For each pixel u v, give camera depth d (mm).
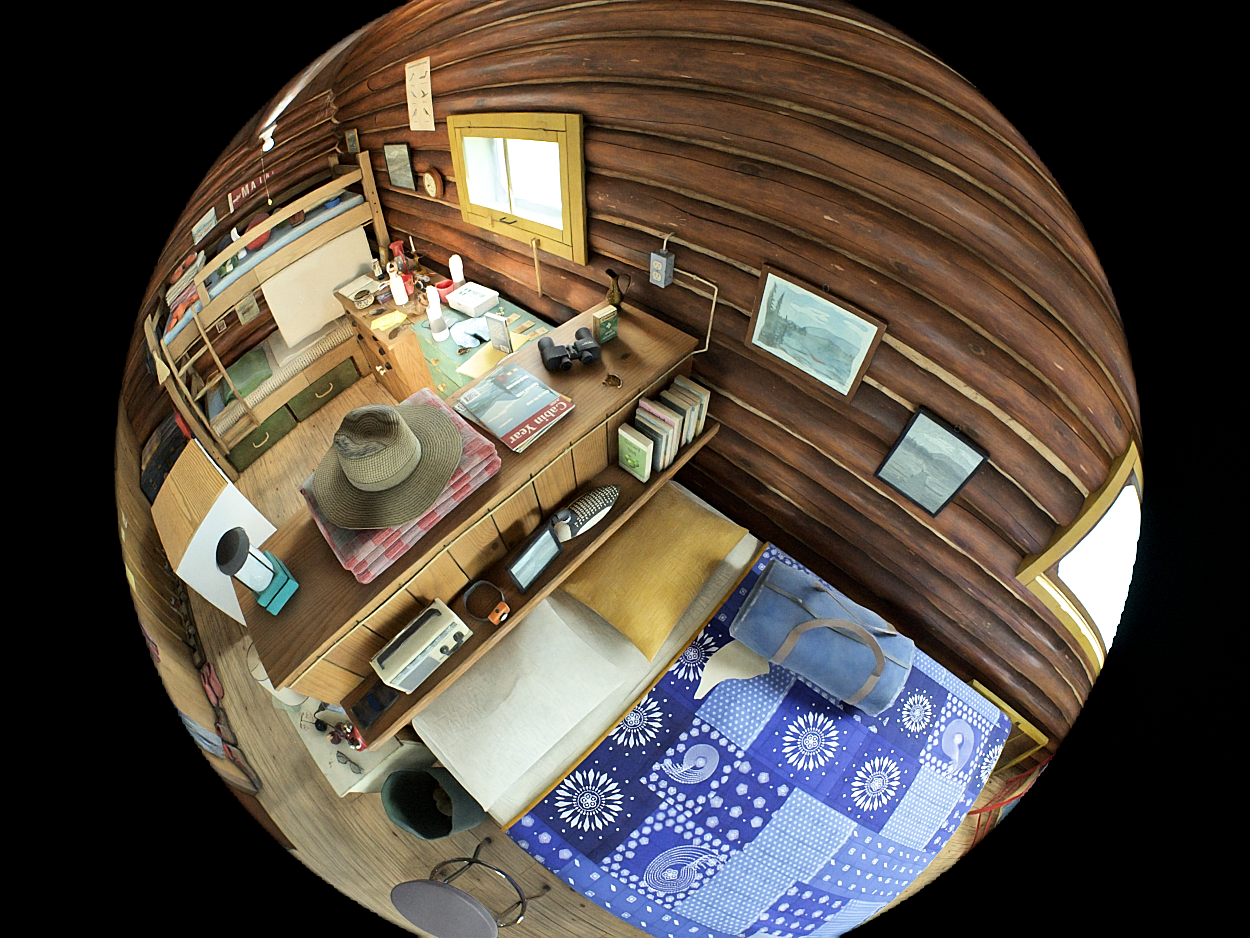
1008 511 905
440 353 1822
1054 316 578
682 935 698
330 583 828
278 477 2493
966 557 1139
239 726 1408
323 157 2334
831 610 1182
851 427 1225
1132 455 420
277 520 2285
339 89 1785
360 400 2943
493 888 1191
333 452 906
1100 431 561
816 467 1391
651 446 1223
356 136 2028
